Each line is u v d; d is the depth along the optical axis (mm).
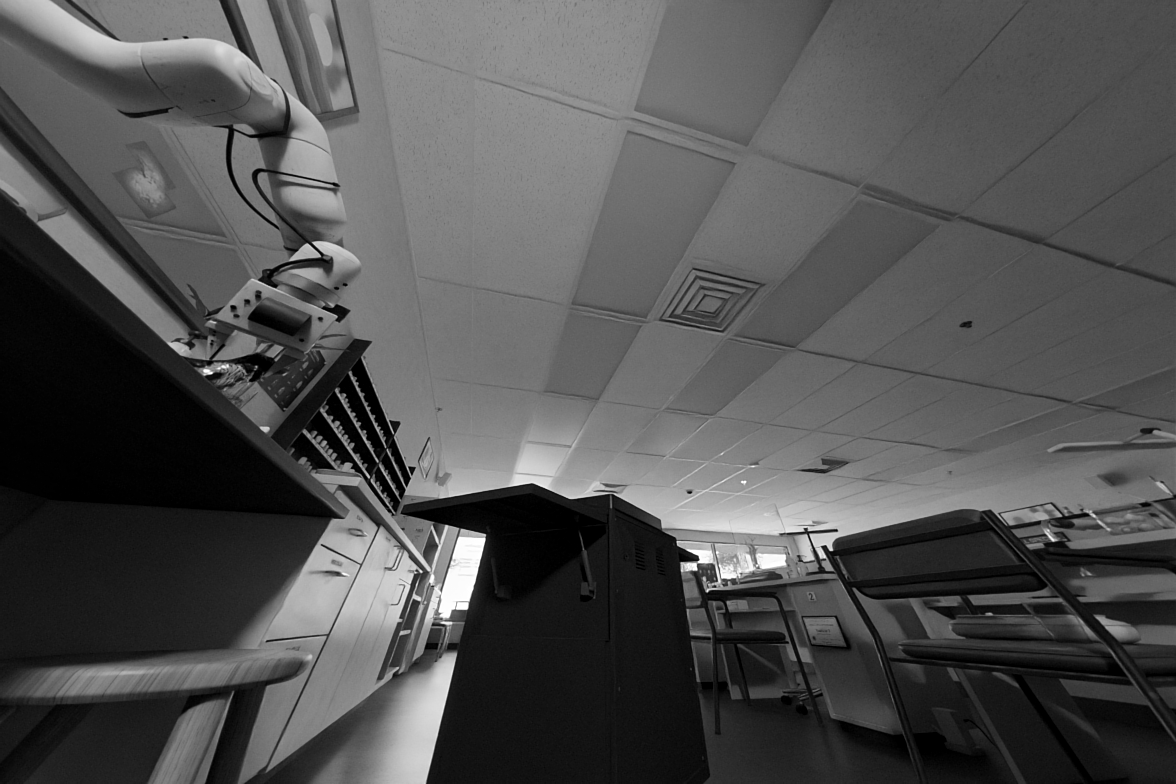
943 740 1457
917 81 1435
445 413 3782
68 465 534
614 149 1648
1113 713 1844
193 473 559
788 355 2901
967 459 4712
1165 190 1784
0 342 294
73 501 700
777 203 1857
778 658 2486
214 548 702
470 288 2347
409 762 1211
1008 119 1539
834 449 4468
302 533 756
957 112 1520
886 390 3338
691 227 1973
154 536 692
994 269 2193
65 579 621
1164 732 1645
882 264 2166
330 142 1236
